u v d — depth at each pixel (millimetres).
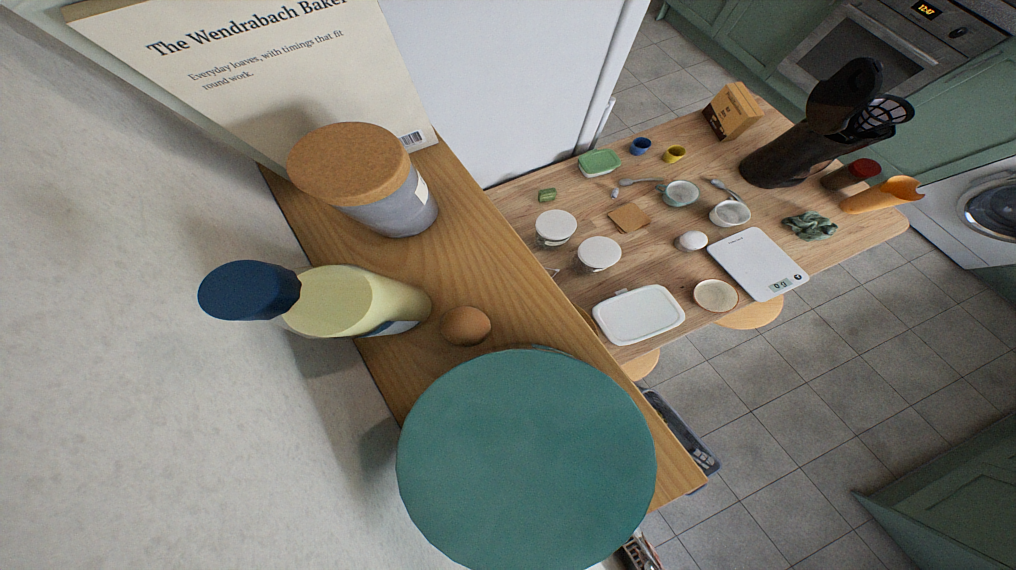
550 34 531
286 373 212
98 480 106
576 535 187
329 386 242
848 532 1426
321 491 179
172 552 111
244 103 243
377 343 313
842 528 1431
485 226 351
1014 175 1411
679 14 2301
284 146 297
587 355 308
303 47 223
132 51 187
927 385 1611
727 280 879
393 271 336
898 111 714
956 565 1177
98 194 173
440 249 343
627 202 956
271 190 369
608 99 798
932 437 1539
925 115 1544
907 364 1643
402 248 344
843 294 1758
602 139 2089
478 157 802
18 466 94
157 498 116
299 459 179
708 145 1016
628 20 573
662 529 1436
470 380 213
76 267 141
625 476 196
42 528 91
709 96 2190
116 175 191
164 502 117
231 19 192
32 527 90
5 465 92
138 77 214
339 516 179
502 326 317
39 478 96
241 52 211
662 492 273
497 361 217
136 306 153
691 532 1432
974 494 1253
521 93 641
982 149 1458
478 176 897
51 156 163
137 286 160
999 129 1385
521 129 763
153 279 170
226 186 292
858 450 1525
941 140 1549
